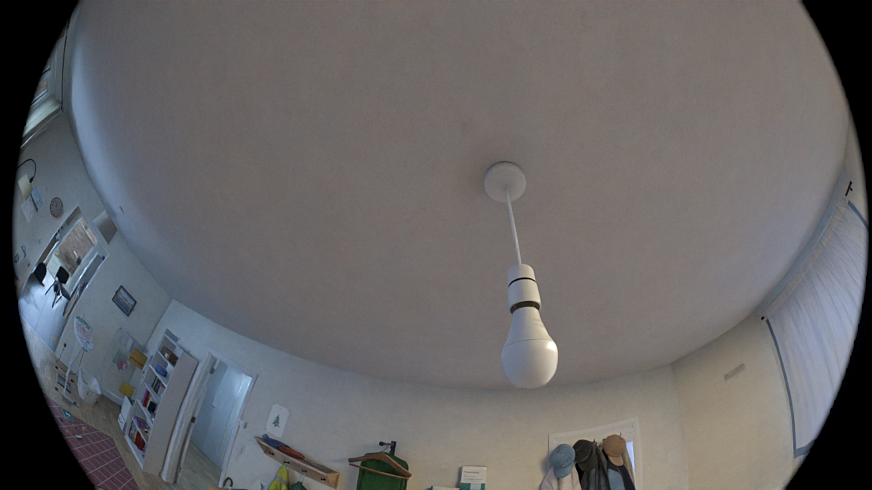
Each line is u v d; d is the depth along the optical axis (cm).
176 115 40.0
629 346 101.1
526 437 127.9
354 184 53.4
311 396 160.2
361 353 135.5
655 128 33.9
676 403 106.0
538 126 39.9
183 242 89.9
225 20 25.2
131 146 46.1
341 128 44.4
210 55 30.2
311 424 140.6
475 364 122.8
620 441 92.5
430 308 85.1
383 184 52.7
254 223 67.5
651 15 19.7
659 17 19.2
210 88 36.2
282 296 100.4
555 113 37.6
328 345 137.7
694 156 34.3
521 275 27.6
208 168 53.5
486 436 133.5
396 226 60.6
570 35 27.6
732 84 19.1
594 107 35.1
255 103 40.3
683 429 85.0
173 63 28.3
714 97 23.7
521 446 123.2
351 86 38.4
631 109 33.2
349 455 123.7
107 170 58.2
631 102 32.3
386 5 28.0
